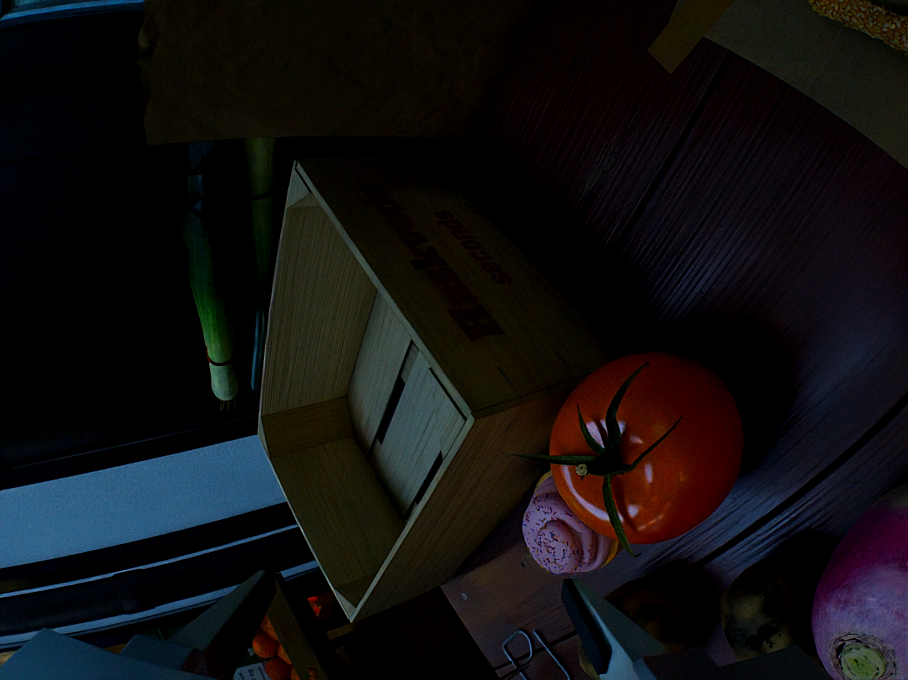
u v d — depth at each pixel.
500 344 0.249
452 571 0.428
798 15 0.154
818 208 0.173
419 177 0.348
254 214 0.410
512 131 0.304
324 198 0.294
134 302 0.574
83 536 0.851
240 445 0.916
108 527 0.877
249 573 1.040
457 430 0.222
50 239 0.443
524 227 0.312
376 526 0.474
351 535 0.459
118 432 0.525
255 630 0.092
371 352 0.477
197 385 0.582
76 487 0.738
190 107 0.218
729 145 0.200
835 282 0.173
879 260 0.155
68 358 0.525
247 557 1.048
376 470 0.515
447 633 1.815
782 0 0.157
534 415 0.243
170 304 0.607
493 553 0.393
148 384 0.552
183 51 0.193
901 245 0.146
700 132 0.210
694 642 0.247
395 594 0.389
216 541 1.099
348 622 2.341
